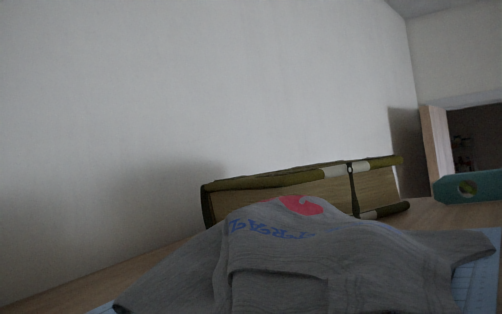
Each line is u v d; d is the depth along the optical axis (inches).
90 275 22.59
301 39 52.71
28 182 21.04
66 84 23.57
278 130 44.39
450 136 212.22
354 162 25.38
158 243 27.93
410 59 115.10
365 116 72.04
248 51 41.17
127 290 14.88
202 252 16.68
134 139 27.30
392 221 24.78
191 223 30.94
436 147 82.76
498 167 208.13
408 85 107.99
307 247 13.97
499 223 20.55
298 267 13.13
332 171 24.08
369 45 80.24
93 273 22.96
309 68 53.71
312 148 51.31
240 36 40.25
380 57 86.43
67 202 22.70
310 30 55.65
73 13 24.56
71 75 23.92
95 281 21.11
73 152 23.40
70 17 24.35
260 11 44.36
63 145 22.93
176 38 32.17
